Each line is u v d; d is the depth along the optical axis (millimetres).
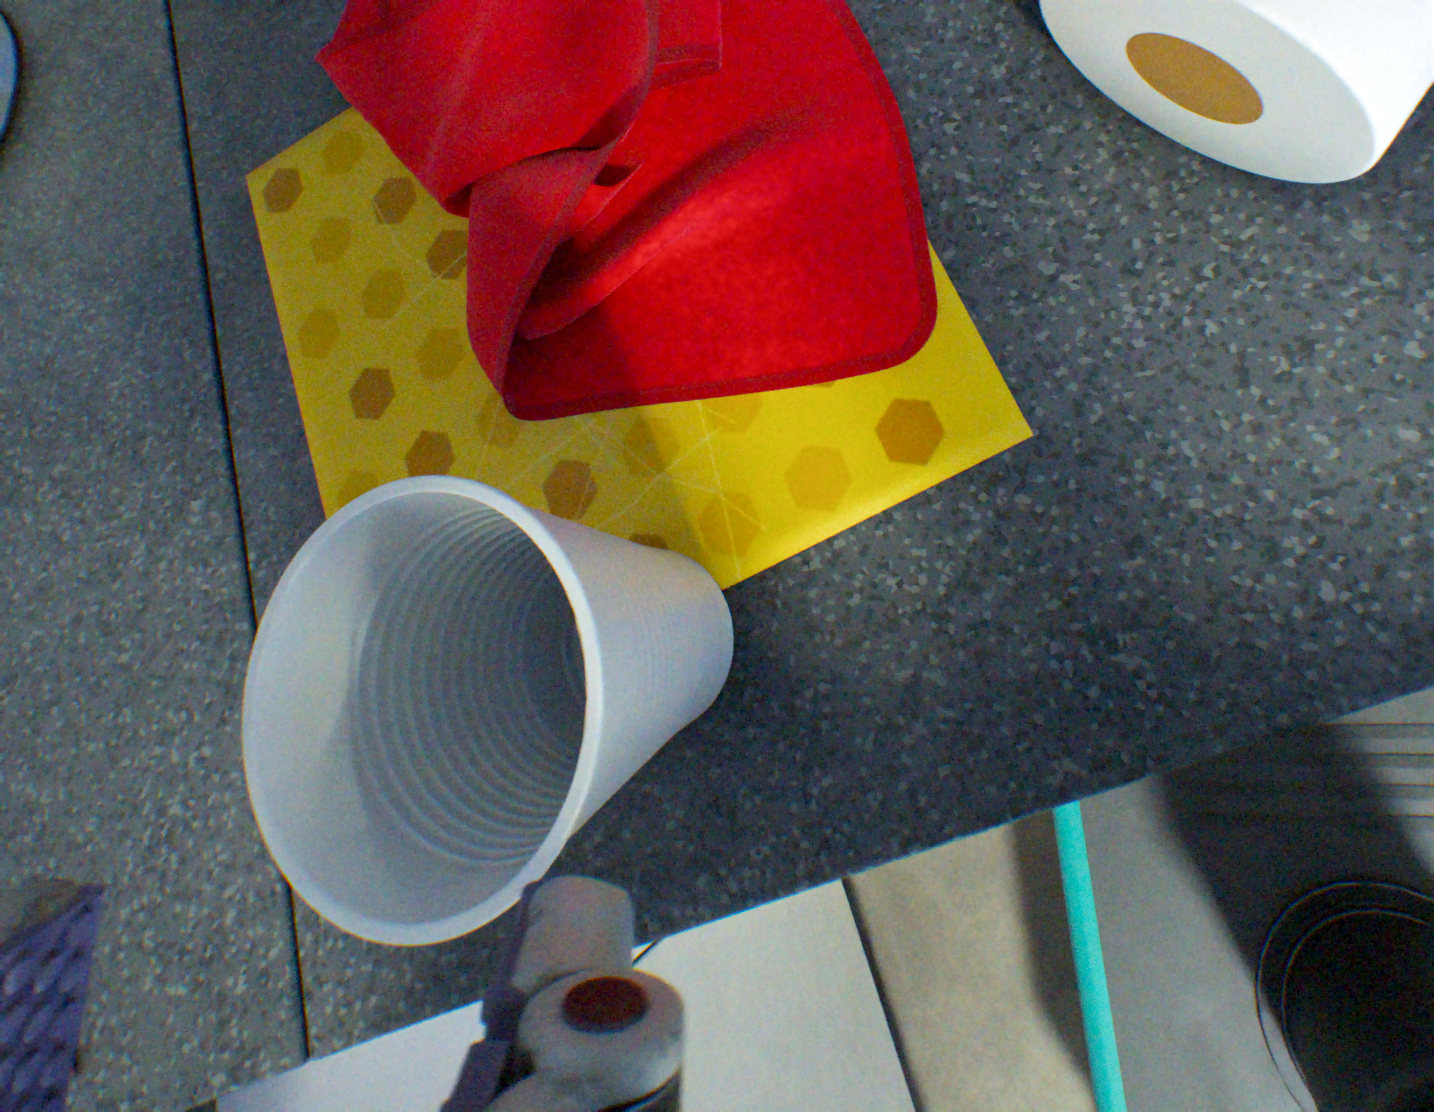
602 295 349
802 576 317
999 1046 1035
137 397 431
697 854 305
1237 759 826
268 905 349
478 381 375
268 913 348
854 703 302
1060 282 314
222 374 419
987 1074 1033
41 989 102
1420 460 270
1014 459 304
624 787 318
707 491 334
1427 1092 555
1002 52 340
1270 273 294
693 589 298
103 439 431
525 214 352
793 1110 760
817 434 326
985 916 1068
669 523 335
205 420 415
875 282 332
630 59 381
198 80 471
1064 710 282
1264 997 778
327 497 384
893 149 342
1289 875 796
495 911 195
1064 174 322
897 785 292
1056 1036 1022
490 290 351
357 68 418
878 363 324
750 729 310
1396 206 288
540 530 213
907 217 334
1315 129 248
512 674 301
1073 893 844
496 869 224
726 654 312
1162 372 297
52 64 509
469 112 388
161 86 478
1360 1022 637
